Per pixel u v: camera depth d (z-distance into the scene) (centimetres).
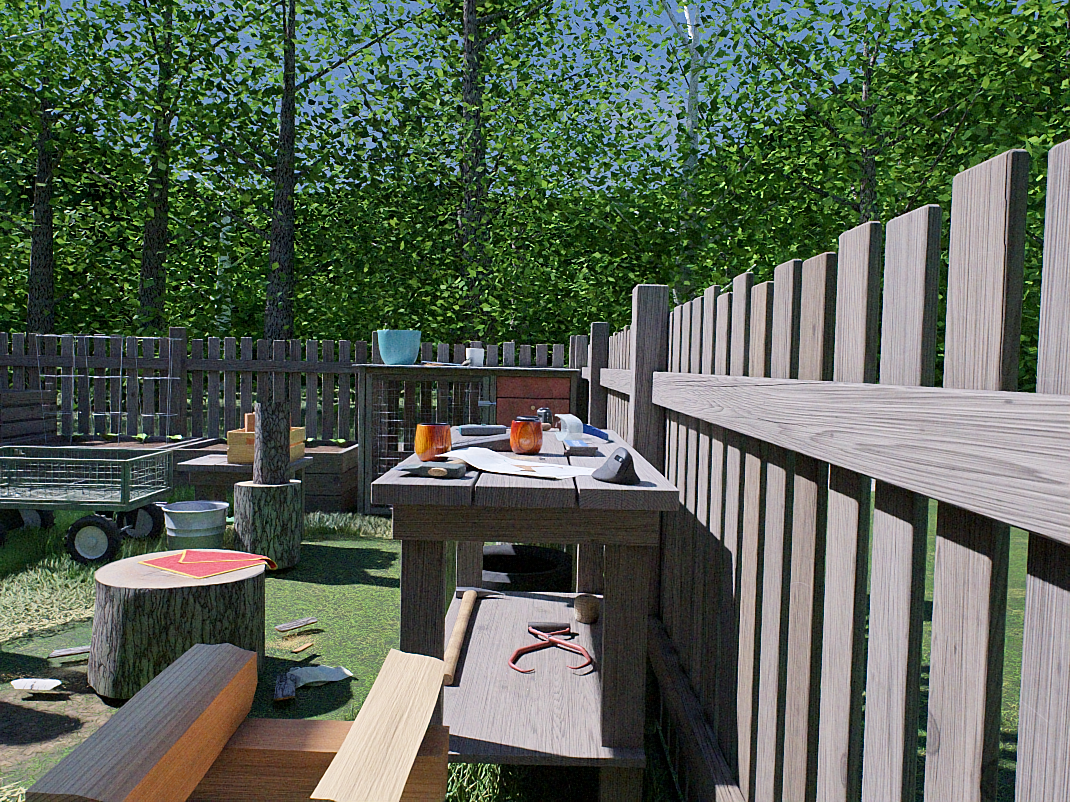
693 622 173.4
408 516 150.4
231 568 255.4
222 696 104.6
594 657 204.3
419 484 140.1
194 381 599.4
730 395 124.7
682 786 177.5
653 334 212.3
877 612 78.2
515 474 154.8
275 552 379.3
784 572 109.7
